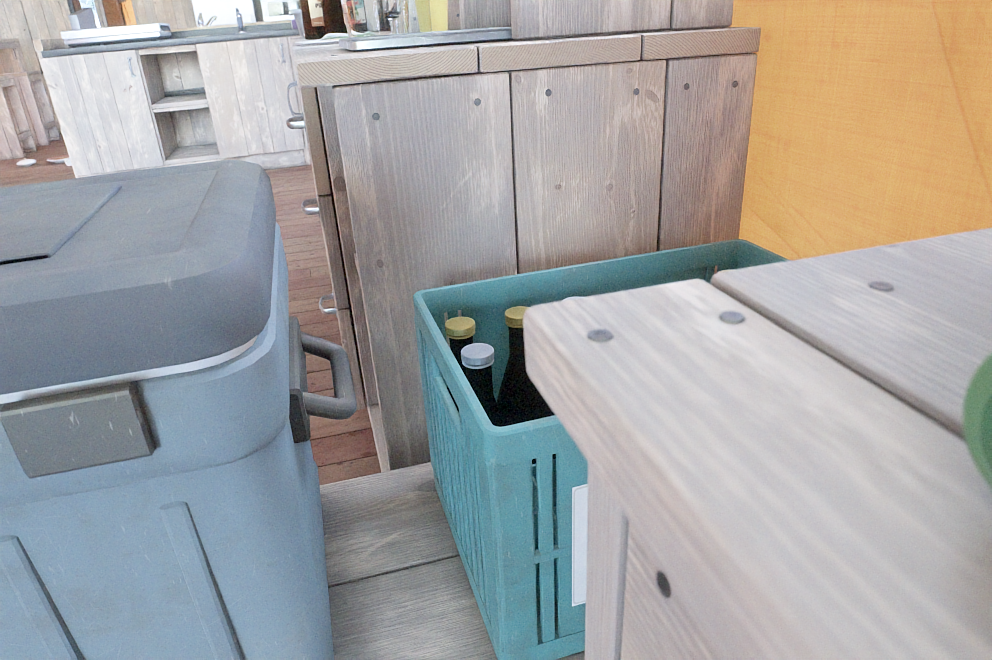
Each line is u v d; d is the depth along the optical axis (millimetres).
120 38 4185
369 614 642
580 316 207
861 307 200
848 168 748
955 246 243
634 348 186
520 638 555
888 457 136
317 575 556
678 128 799
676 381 168
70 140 4300
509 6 951
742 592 112
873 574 108
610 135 779
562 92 742
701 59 770
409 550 718
